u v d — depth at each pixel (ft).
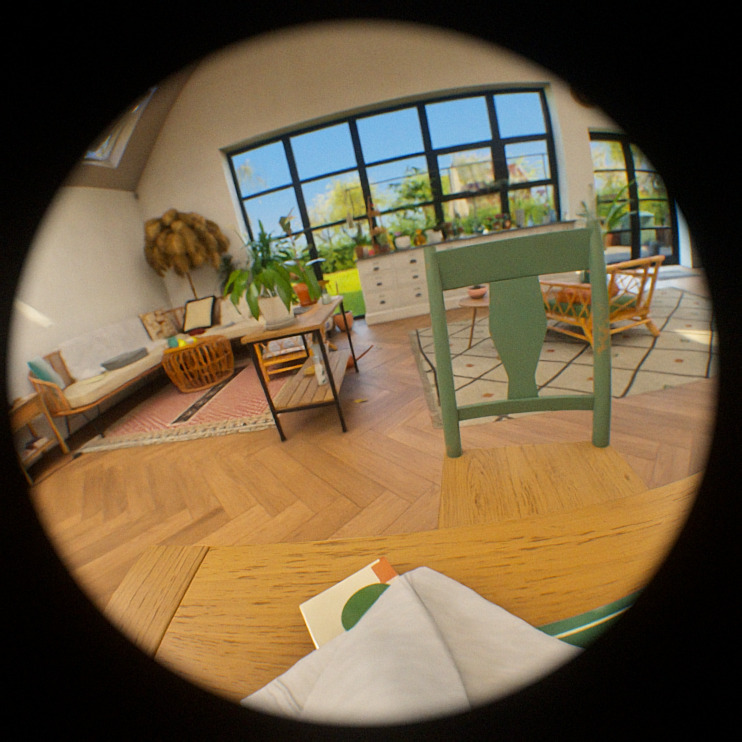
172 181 12.972
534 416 5.067
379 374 8.242
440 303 2.138
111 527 4.483
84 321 10.122
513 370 2.209
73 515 4.890
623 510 0.619
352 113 12.089
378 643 0.348
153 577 0.711
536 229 12.139
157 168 12.752
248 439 6.418
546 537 0.620
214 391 9.764
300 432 6.244
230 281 5.092
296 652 0.508
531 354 2.153
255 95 11.496
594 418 2.072
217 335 10.947
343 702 0.239
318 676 0.403
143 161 12.401
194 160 12.601
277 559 0.719
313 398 5.889
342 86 11.261
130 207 12.858
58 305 9.084
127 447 7.180
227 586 0.665
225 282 14.079
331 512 4.076
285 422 6.792
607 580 0.493
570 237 1.871
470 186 12.567
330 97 11.454
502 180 12.724
